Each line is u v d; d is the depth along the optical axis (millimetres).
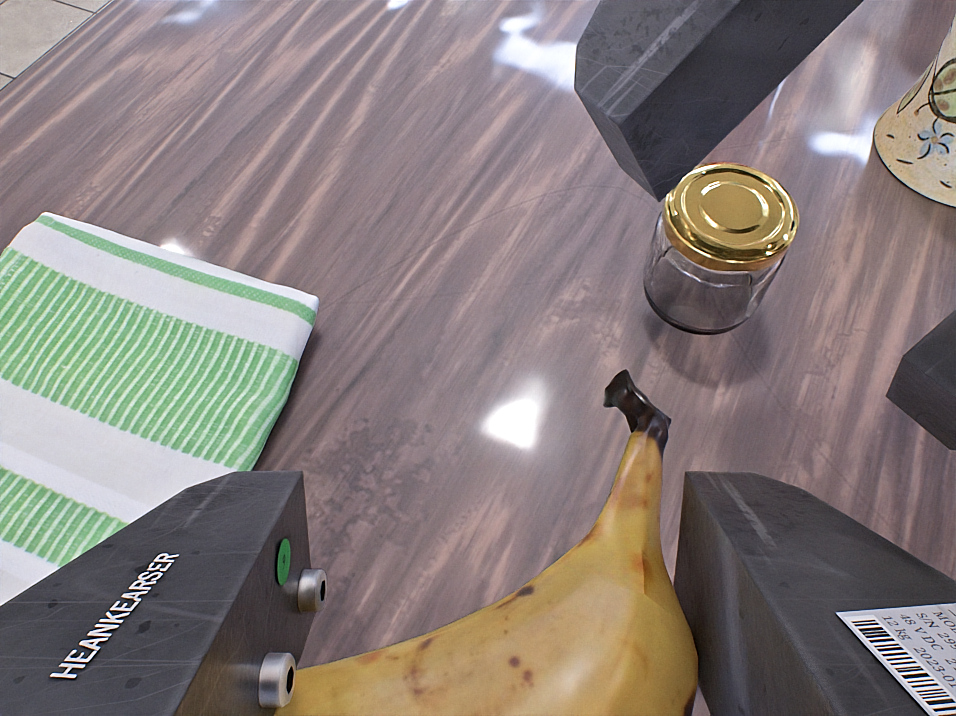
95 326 321
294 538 94
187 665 61
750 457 292
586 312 332
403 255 354
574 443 298
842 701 58
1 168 398
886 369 310
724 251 272
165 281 323
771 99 403
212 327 313
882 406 301
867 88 405
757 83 104
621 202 366
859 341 318
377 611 266
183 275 322
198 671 61
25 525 276
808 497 92
